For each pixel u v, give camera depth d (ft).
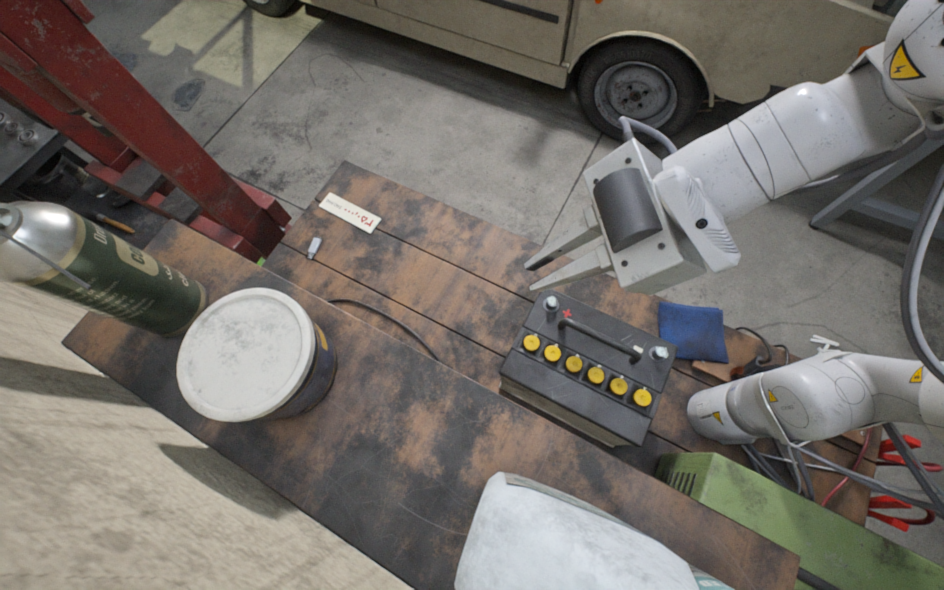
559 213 6.382
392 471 1.188
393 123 7.266
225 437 1.251
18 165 3.907
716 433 2.350
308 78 7.809
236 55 8.168
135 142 2.464
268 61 8.049
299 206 6.719
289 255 3.176
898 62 0.792
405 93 7.518
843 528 1.730
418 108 7.363
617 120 6.524
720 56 4.861
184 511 0.838
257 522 0.963
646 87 5.826
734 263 0.999
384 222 3.237
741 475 1.826
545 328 2.248
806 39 4.365
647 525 1.101
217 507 0.928
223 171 3.077
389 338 1.339
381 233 3.201
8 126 4.046
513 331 2.844
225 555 0.772
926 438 4.924
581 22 5.338
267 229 3.732
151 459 0.974
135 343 1.384
